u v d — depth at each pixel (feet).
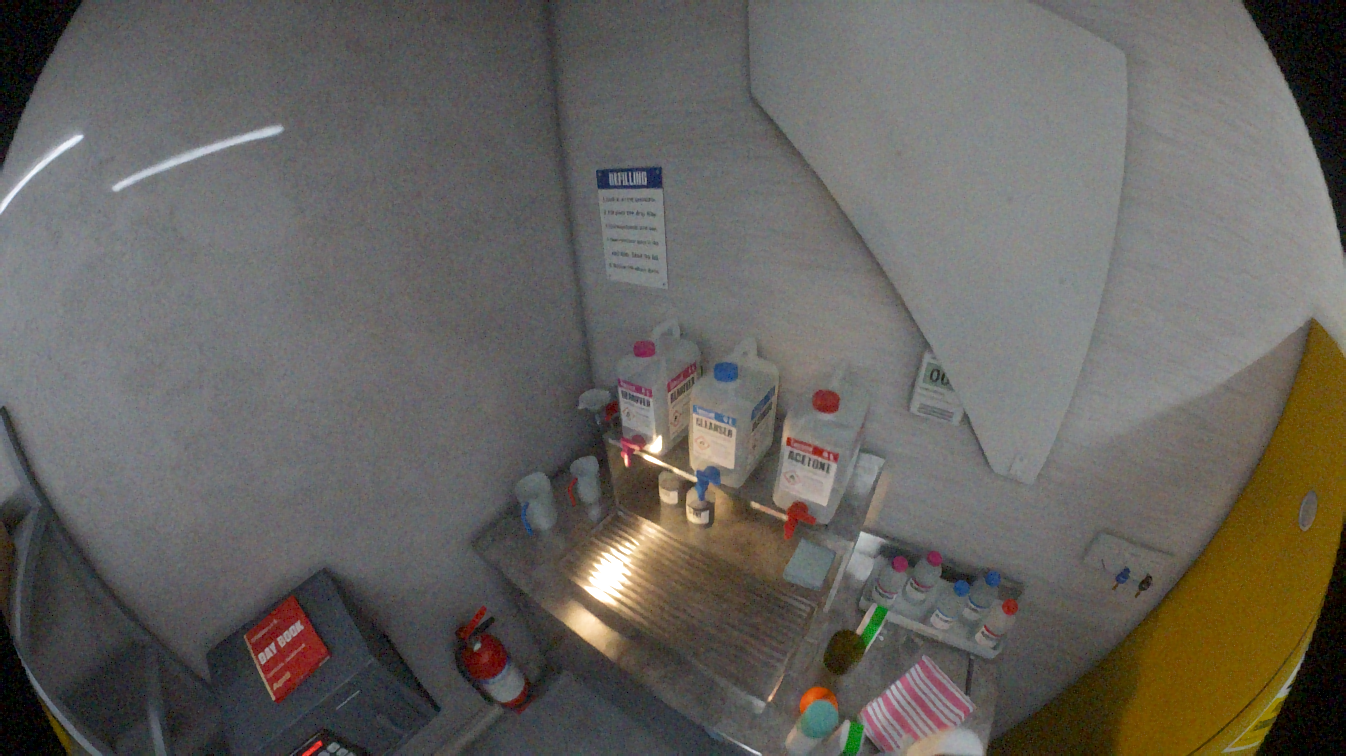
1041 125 1.387
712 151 2.660
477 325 3.275
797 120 2.095
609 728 4.520
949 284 2.022
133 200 1.076
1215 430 1.257
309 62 1.634
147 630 1.335
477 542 3.698
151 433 1.432
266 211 1.773
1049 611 2.424
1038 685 2.685
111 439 1.200
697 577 3.222
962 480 2.576
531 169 3.236
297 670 1.780
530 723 4.547
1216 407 1.229
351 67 1.853
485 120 2.752
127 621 1.158
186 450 1.638
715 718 2.326
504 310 3.453
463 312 3.135
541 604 3.141
